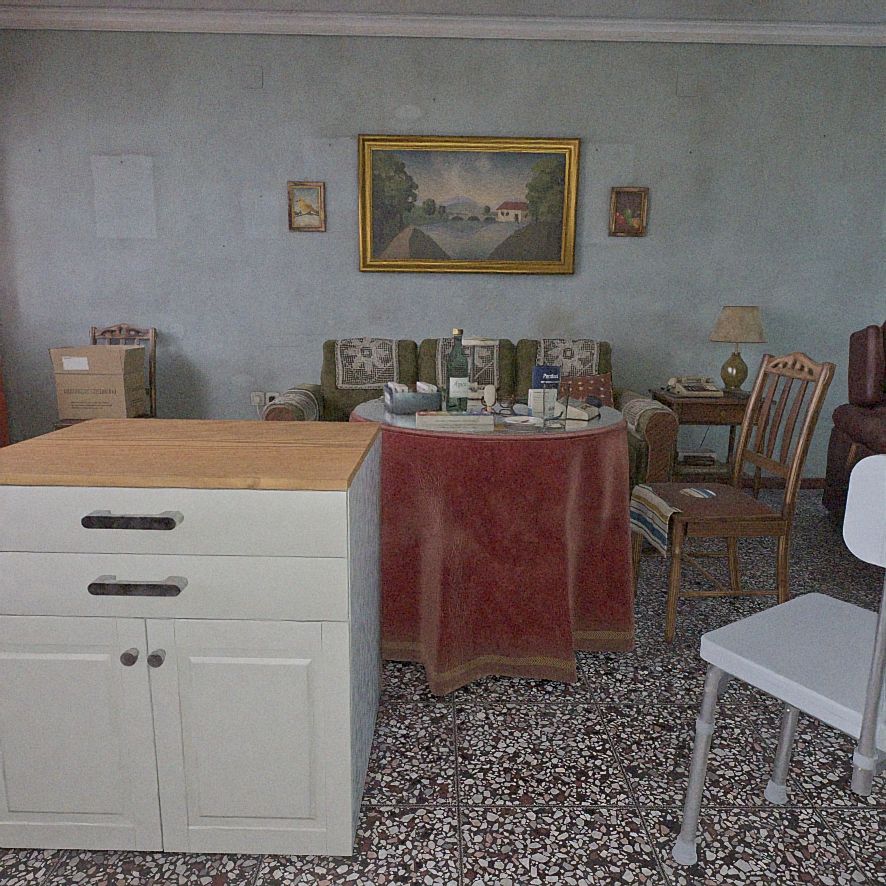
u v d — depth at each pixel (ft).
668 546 10.412
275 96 12.301
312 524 4.043
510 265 12.874
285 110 12.350
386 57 12.190
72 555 4.099
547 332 13.207
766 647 4.001
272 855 4.498
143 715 4.304
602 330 13.210
